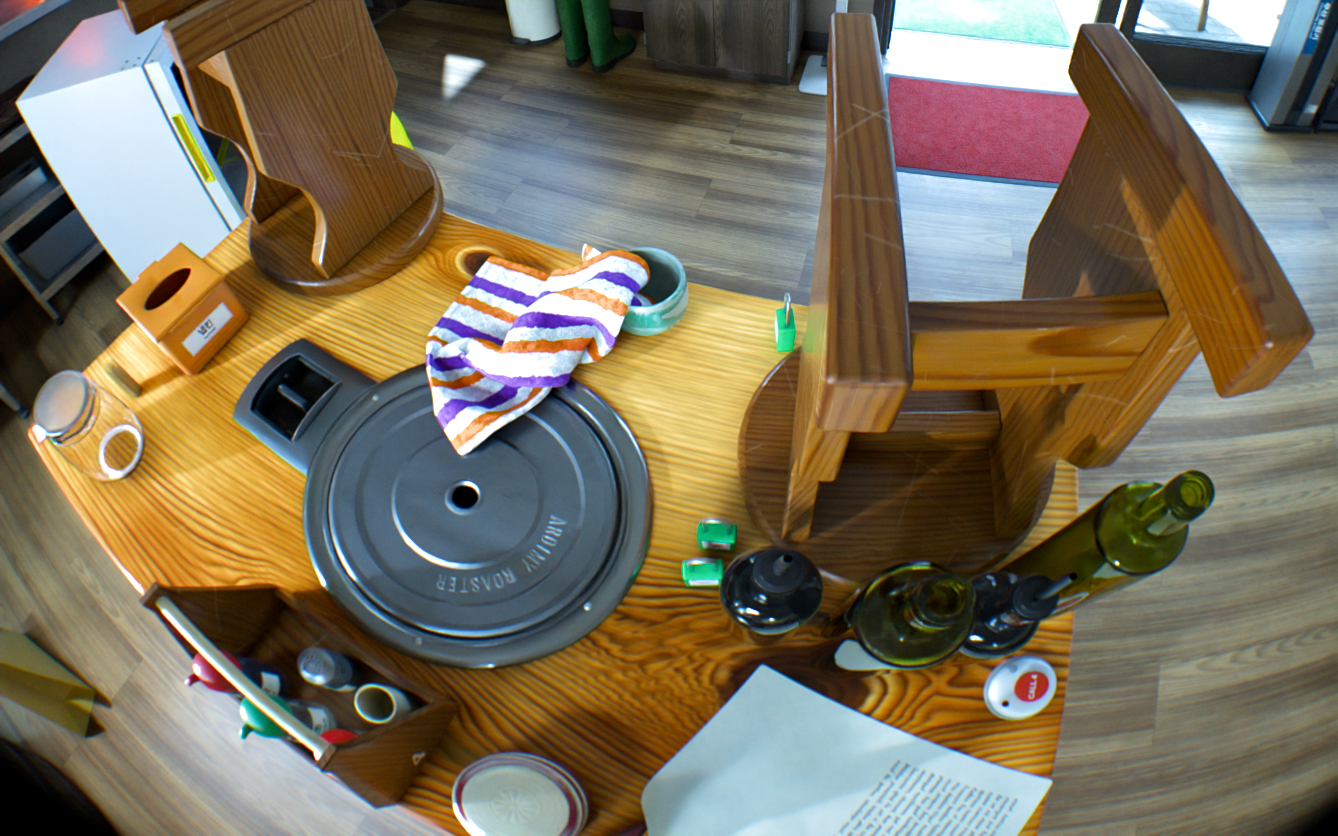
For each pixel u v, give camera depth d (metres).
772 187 1.869
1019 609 0.203
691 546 0.421
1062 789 0.267
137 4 0.557
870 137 0.318
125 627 0.405
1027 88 2.247
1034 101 2.162
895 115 2.160
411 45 2.776
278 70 0.594
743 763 0.216
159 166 1.060
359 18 0.698
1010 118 2.083
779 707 0.265
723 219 1.753
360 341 0.622
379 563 0.368
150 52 1.040
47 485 0.616
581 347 0.600
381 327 0.646
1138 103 0.321
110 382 0.467
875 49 0.401
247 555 0.335
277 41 0.590
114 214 1.022
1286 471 0.691
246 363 0.559
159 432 0.432
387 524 0.410
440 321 0.660
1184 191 0.254
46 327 1.056
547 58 2.638
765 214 1.763
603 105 2.309
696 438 0.533
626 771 0.208
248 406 0.501
